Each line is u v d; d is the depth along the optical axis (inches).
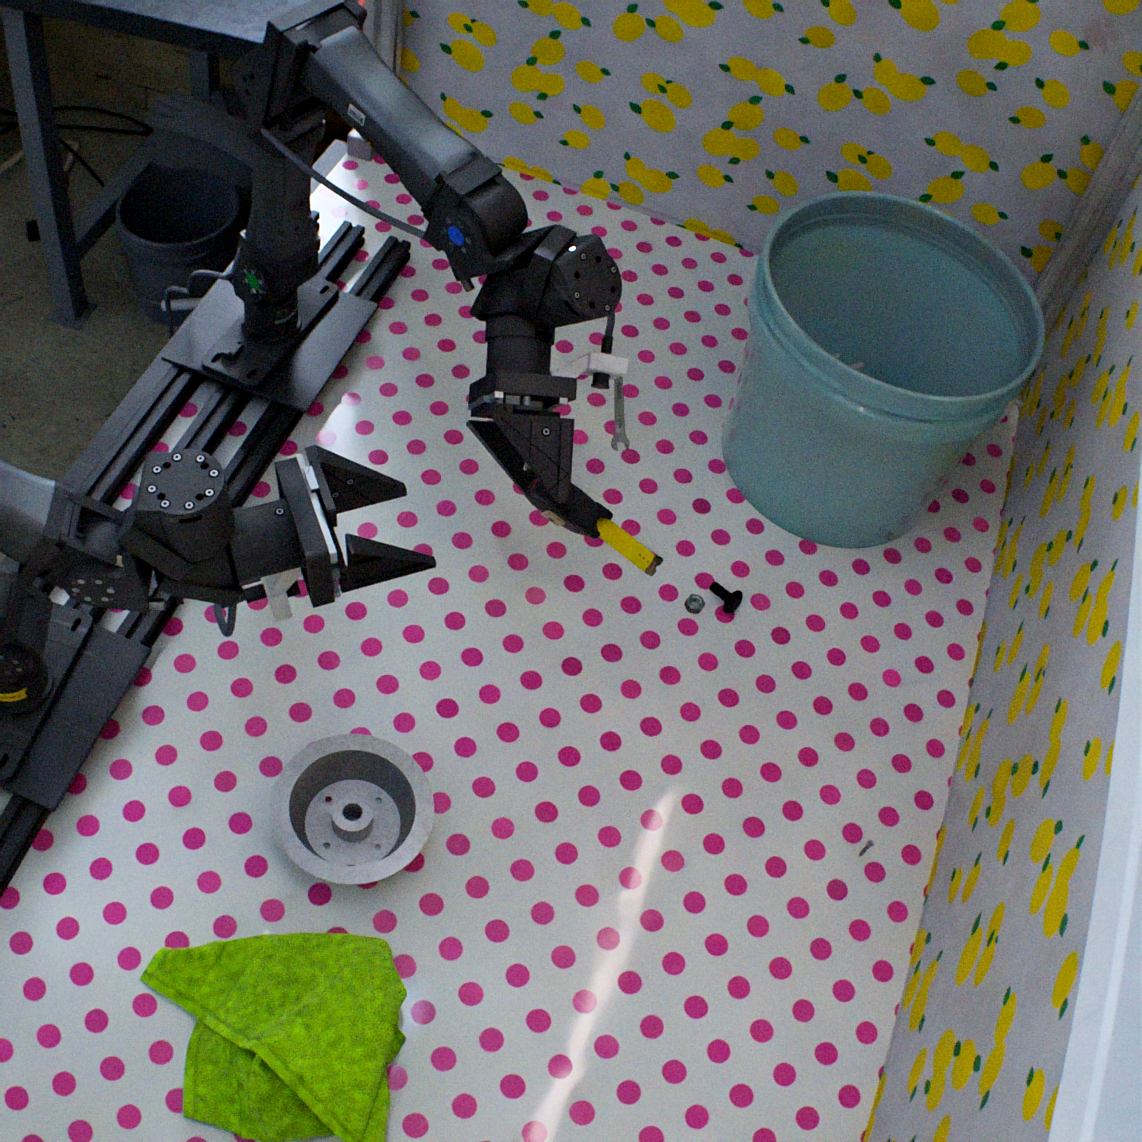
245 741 46.94
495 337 43.12
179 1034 40.42
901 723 51.43
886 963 45.42
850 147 59.47
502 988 43.08
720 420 59.40
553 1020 42.67
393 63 64.01
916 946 45.56
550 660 50.83
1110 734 34.72
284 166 46.95
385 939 43.47
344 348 56.76
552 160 66.39
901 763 50.36
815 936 45.70
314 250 52.08
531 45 61.13
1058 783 37.53
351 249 61.26
